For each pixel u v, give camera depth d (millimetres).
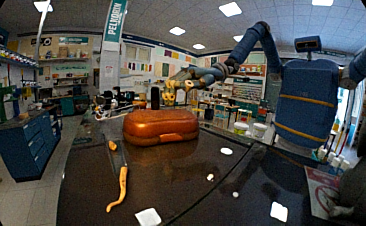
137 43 5190
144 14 3255
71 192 119
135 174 214
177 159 288
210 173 237
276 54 561
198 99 4452
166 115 360
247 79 383
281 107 642
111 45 2234
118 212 120
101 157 245
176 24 4142
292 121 538
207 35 5018
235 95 6583
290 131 539
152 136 315
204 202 160
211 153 325
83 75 3714
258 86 5374
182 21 3869
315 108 397
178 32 4940
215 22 3676
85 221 84
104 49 2146
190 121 367
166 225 115
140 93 5518
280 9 1796
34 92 1147
